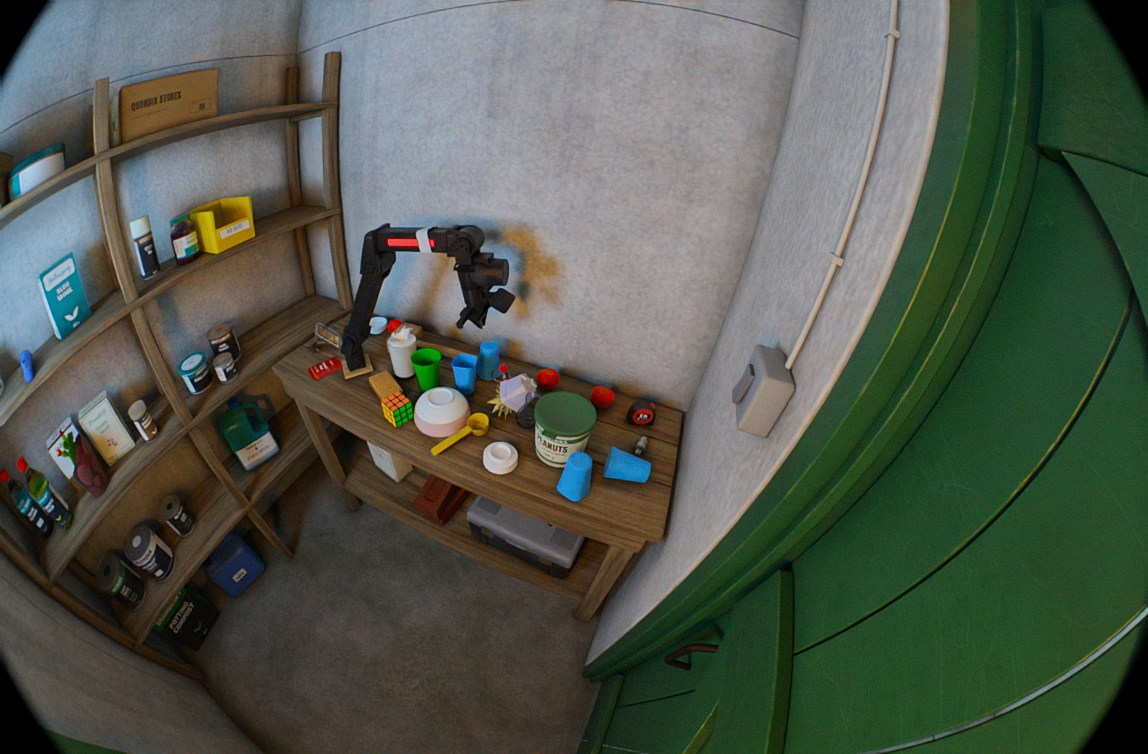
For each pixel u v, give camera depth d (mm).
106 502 367
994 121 82
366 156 926
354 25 668
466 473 810
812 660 216
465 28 642
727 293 837
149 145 356
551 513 793
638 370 1041
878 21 164
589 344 1048
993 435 124
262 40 587
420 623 1110
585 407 822
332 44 715
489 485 813
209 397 762
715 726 262
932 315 172
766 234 614
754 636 306
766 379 347
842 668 174
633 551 781
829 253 297
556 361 1118
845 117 282
